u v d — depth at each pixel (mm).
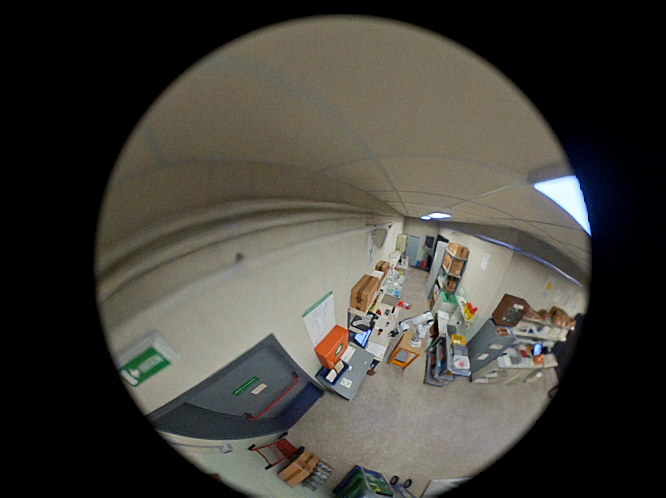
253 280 344
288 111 84
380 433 506
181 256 120
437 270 2977
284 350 499
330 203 519
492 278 853
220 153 112
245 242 295
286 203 331
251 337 340
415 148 194
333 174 497
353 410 949
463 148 102
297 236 481
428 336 2055
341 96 66
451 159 170
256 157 209
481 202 366
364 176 522
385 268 1637
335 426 683
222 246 230
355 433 560
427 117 73
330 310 869
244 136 105
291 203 347
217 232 177
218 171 145
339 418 818
